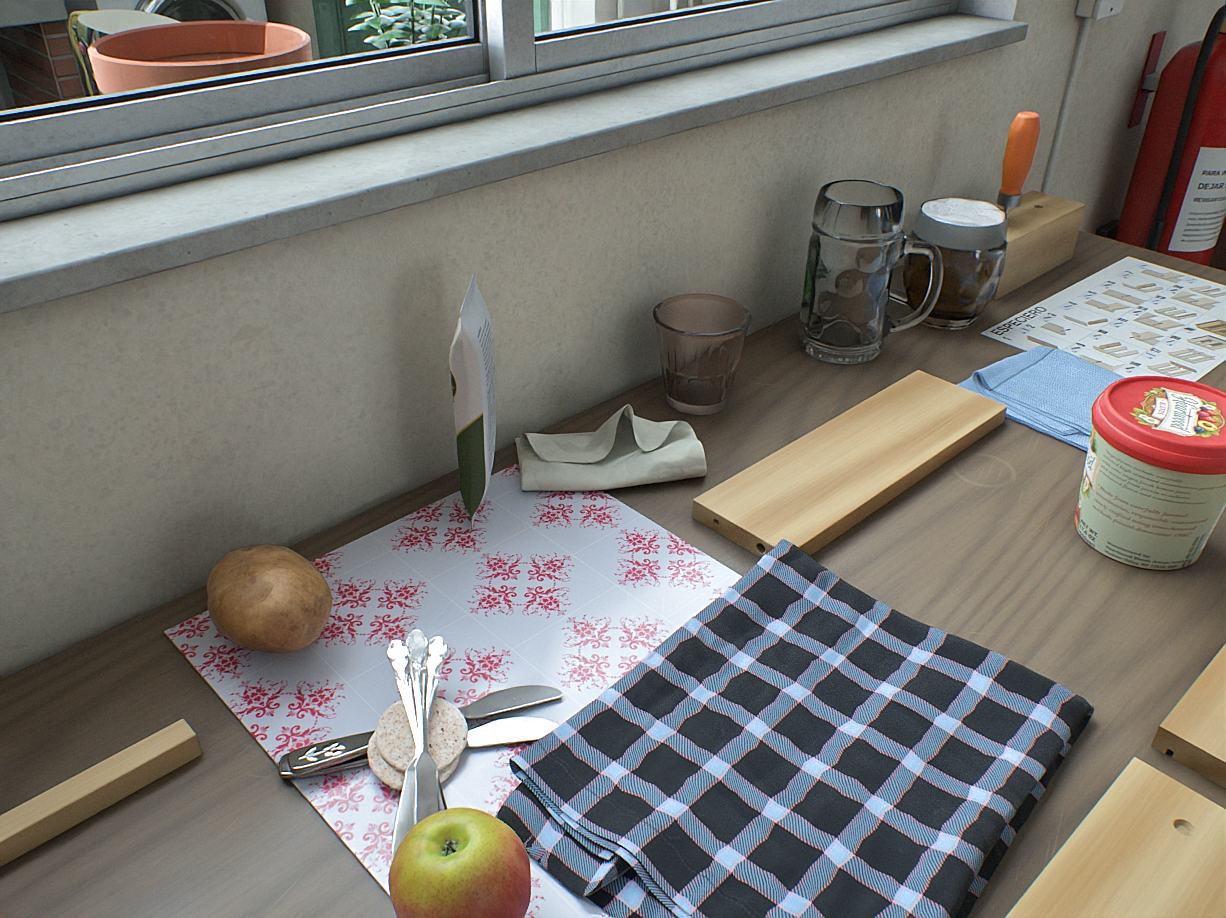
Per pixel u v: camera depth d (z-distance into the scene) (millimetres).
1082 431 937
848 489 836
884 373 1041
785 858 558
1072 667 694
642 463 858
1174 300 1199
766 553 781
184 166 709
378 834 575
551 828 573
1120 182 1705
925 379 994
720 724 634
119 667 683
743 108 940
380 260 761
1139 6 1484
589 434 933
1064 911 523
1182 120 1497
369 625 717
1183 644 715
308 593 658
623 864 549
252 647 654
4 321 599
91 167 668
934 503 852
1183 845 557
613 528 814
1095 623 731
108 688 667
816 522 798
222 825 581
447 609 732
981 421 929
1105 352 1085
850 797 591
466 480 785
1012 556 794
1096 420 768
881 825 576
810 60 1053
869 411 941
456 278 817
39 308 609
